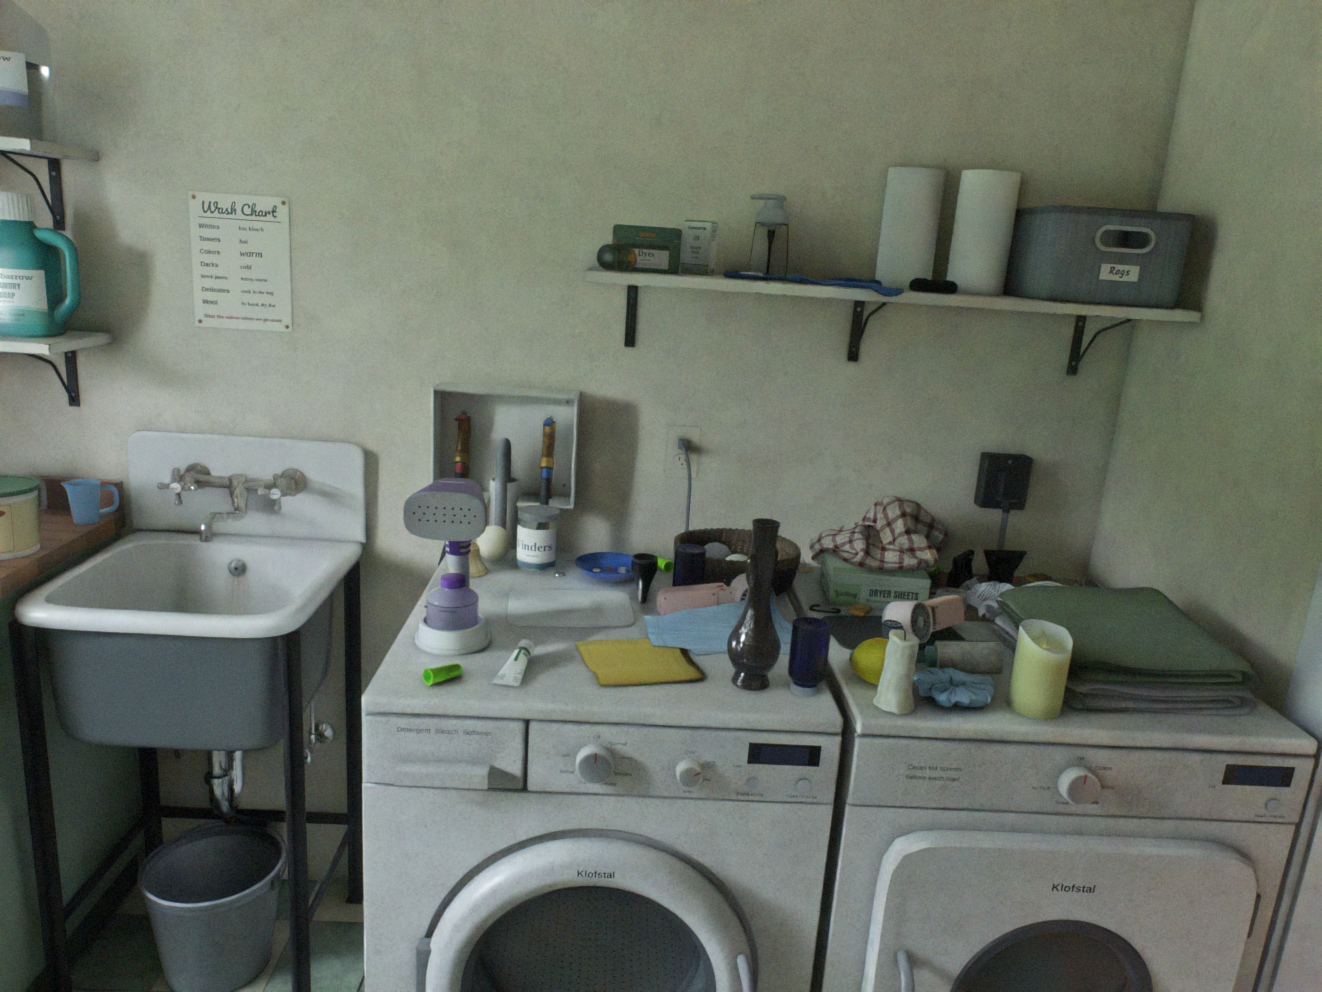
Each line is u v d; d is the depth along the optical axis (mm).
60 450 2076
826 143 1965
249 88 1906
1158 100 1964
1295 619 1543
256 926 1992
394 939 1458
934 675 1480
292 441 2061
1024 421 2125
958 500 2167
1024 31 1923
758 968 1491
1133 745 1410
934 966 1457
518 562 1904
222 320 2015
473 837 1418
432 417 1991
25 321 1844
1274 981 1542
